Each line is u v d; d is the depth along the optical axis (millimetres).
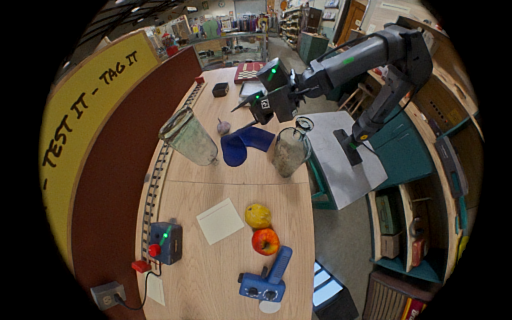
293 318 130
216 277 199
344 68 140
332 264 701
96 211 106
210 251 234
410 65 63
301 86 200
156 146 392
